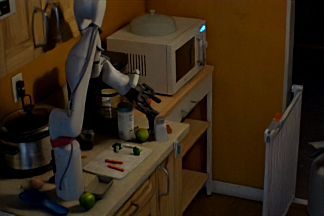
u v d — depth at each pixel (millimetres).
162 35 3240
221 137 3833
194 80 3419
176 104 3172
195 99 3439
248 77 3606
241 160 3838
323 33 5402
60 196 2262
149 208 2609
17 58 2079
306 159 4351
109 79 2489
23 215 2164
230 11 3495
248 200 3899
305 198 3894
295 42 5152
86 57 2169
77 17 2236
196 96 3447
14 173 2402
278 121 3095
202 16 3577
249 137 3754
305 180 4093
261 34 3473
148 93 2594
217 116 3789
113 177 2377
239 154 3827
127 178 2382
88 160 2518
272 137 2980
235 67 3616
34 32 2146
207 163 3862
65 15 2320
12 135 2327
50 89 2895
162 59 3146
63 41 2325
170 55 3119
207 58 3667
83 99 2167
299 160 4341
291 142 3533
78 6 2197
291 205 3821
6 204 2228
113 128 2723
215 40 3602
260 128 3700
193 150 3953
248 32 3500
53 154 2416
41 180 2309
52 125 2139
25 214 2168
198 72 3528
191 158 3982
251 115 3692
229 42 3571
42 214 2167
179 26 3378
